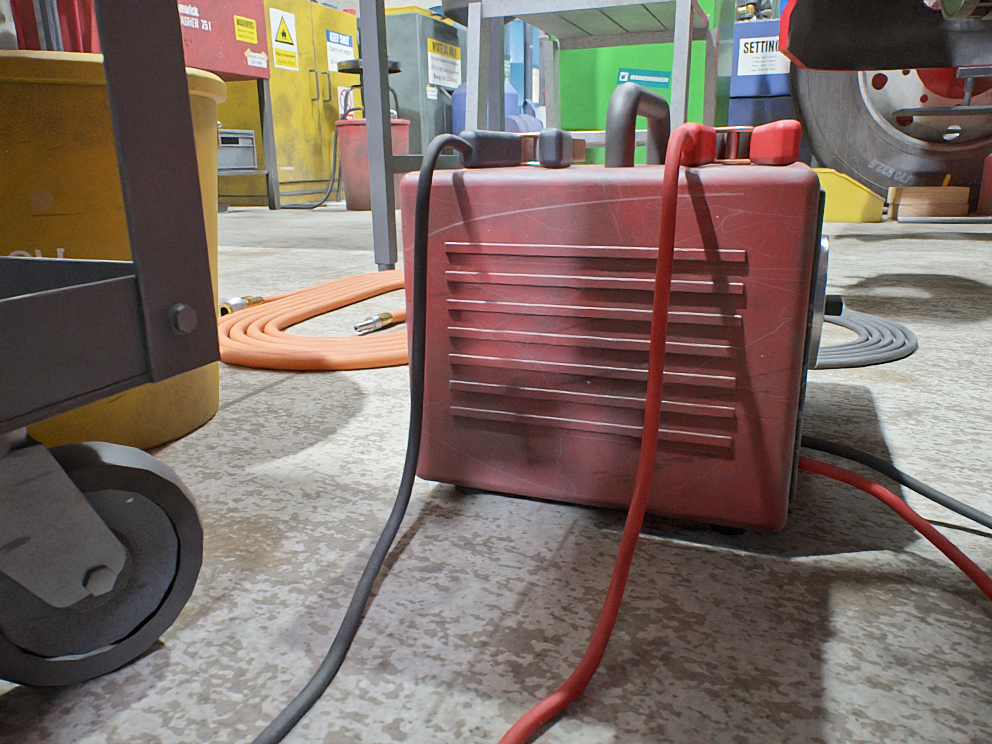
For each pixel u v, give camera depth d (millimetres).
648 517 440
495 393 425
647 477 343
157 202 260
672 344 381
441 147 387
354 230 2313
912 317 964
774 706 288
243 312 994
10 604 278
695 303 373
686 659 316
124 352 256
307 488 487
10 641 279
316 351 777
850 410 618
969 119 2337
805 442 431
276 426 603
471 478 447
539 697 295
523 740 268
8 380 218
